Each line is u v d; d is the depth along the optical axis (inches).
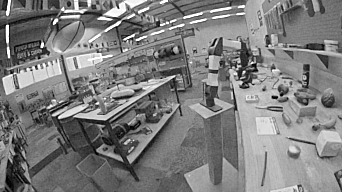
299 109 17.86
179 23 497.95
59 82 266.48
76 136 64.84
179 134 84.46
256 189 10.03
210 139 35.48
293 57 38.80
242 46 31.75
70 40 144.58
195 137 77.56
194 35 493.87
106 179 43.38
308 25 22.23
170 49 174.54
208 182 44.57
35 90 198.09
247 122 22.55
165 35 539.31
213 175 40.54
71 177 52.69
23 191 22.03
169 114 90.41
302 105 17.90
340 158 6.21
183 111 118.49
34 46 182.59
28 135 127.11
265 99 29.34
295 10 26.23
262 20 65.79
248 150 16.00
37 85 203.46
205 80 112.55
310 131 13.69
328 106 15.72
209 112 31.02
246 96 32.12
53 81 248.73
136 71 220.98
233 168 47.77
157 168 58.45
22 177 29.66
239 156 45.29
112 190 44.93
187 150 67.67
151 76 187.36
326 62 18.33
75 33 140.55
